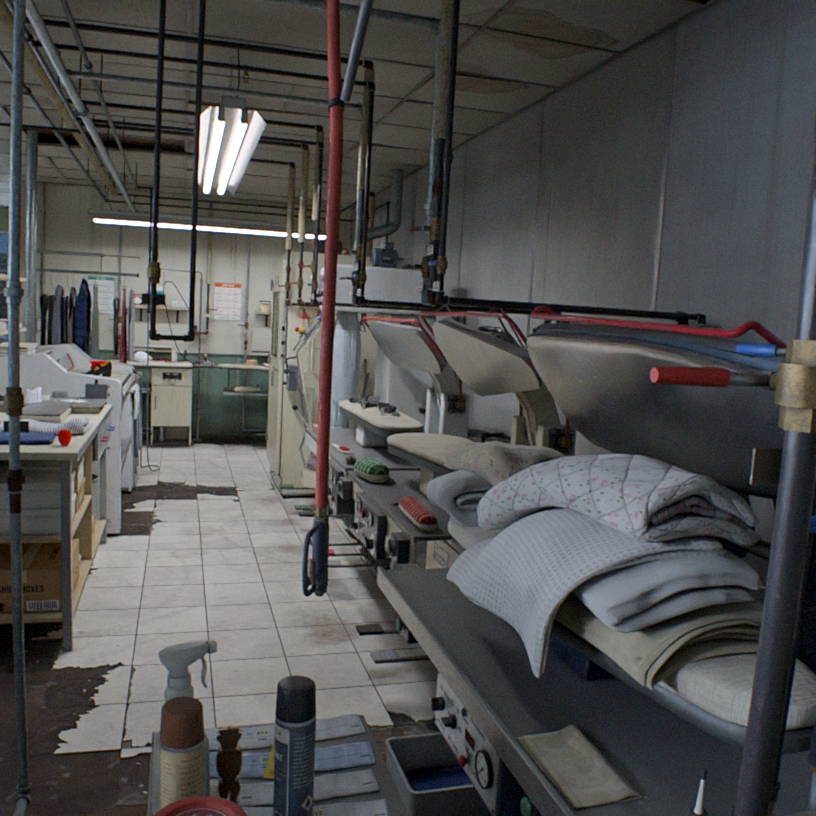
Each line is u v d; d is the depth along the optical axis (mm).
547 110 4184
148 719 2822
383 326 4474
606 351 1869
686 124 3000
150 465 7325
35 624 3601
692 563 1397
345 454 4092
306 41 3498
